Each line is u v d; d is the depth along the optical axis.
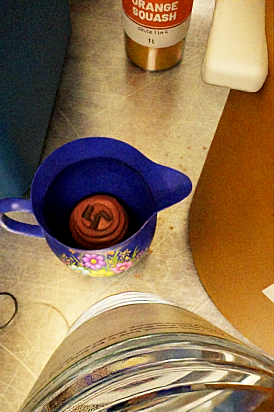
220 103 0.473
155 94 0.475
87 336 0.083
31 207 0.305
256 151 0.188
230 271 0.283
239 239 0.244
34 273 0.382
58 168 0.315
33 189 0.289
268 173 0.182
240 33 0.167
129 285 0.381
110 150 0.317
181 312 0.097
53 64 0.433
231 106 0.229
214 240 0.294
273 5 0.160
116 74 0.484
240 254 0.252
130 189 0.377
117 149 0.313
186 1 0.405
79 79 0.479
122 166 0.345
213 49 0.163
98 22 0.518
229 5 0.173
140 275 0.386
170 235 0.404
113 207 0.346
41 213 0.296
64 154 0.309
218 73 0.163
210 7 0.538
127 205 0.369
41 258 0.388
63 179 0.348
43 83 0.404
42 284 0.378
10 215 0.405
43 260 0.388
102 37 0.508
